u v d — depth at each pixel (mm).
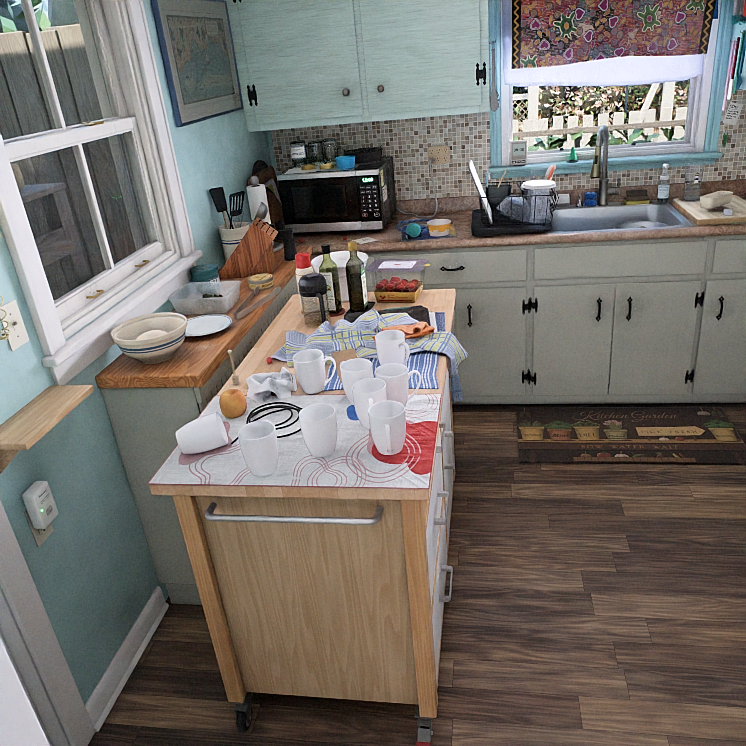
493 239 3074
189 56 2673
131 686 2127
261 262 2793
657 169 3411
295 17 3072
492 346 3319
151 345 1994
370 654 1769
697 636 2099
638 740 1813
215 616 1764
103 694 2036
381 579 1645
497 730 1877
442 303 2406
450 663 2094
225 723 1977
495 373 3382
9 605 1664
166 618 2377
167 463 1597
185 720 1998
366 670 1799
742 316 3063
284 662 1836
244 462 1570
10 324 1677
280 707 2008
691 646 2068
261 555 1672
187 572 2357
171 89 2527
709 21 3002
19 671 1769
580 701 1934
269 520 1515
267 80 3213
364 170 3212
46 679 1778
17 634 1701
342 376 1742
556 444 3128
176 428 2083
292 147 3431
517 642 2142
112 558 2119
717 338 3126
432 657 1719
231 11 3112
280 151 3665
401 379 1676
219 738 1934
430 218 3548
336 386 1879
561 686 1984
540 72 3219
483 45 3014
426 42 3035
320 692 1868
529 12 3092
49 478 1824
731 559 2381
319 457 1559
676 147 3369
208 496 1613
